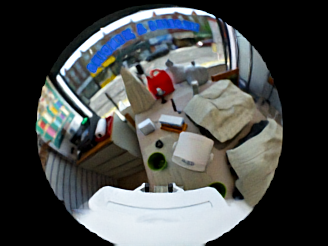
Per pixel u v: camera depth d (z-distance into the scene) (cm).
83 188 65.3
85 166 79.5
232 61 152.1
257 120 39.0
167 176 48.8
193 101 59.2
